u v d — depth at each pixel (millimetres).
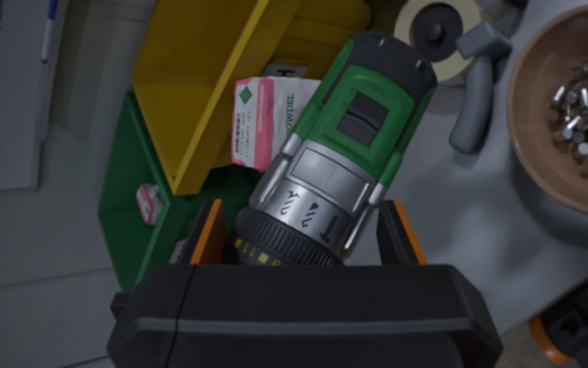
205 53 778
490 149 478
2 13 528
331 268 119
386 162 183
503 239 473
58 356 1675
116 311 122
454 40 451
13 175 788
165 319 102
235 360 95
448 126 518
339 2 521
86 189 978
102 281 1366
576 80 379
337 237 175
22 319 1277
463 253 515
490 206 483
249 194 829
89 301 1429
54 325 1432
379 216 181
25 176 810
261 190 184
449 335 102
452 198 522
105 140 890
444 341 99
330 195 171
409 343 99
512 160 458
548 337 1044
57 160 853
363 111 181
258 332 102
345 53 201
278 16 454
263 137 462
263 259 167
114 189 958
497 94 464
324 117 180
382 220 174
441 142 528
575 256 407
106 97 800
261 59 498
